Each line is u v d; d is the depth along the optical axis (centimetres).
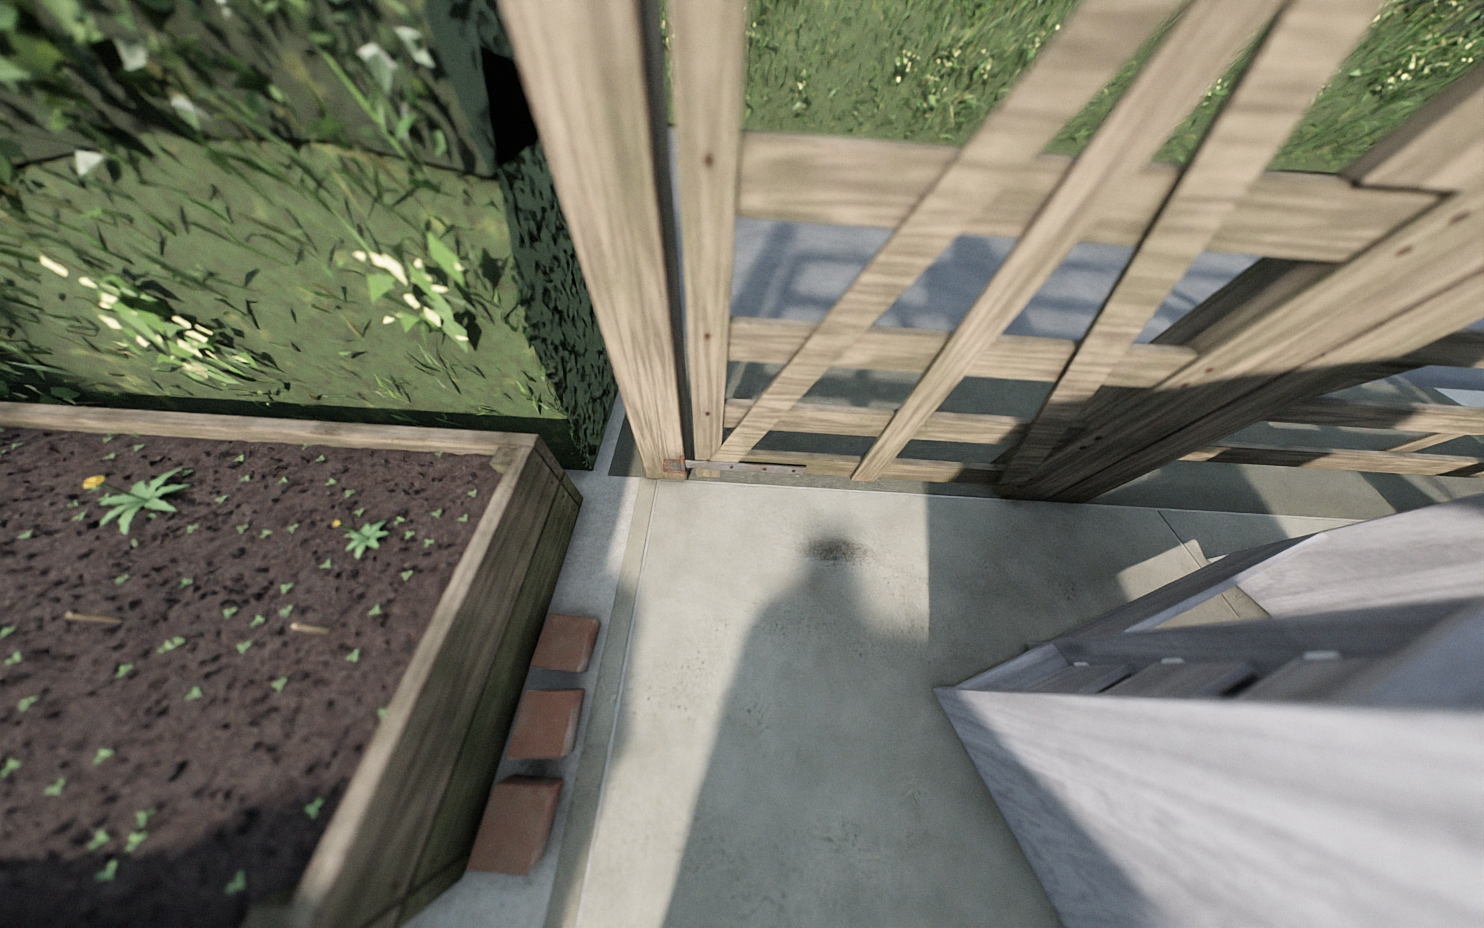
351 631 51.7
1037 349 55.0
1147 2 26.5
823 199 39.1
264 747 44.0
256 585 55.1
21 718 44.2
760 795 62.2
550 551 77.4
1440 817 23.1
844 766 65.1
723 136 34.2
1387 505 107.3
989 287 45.9
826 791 62.9
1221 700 32.2
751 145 35.4
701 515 93.6
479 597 54.7
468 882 54.8
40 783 40.9
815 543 90.6
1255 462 100.0
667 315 54.1
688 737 66.4
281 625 51.9
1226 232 40.2
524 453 66.7
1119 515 100.3
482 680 56.6
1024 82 30.2
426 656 46.8
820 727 68.3
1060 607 84.2
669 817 60.0
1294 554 72.4
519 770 62.6
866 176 37.2
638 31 30.3
